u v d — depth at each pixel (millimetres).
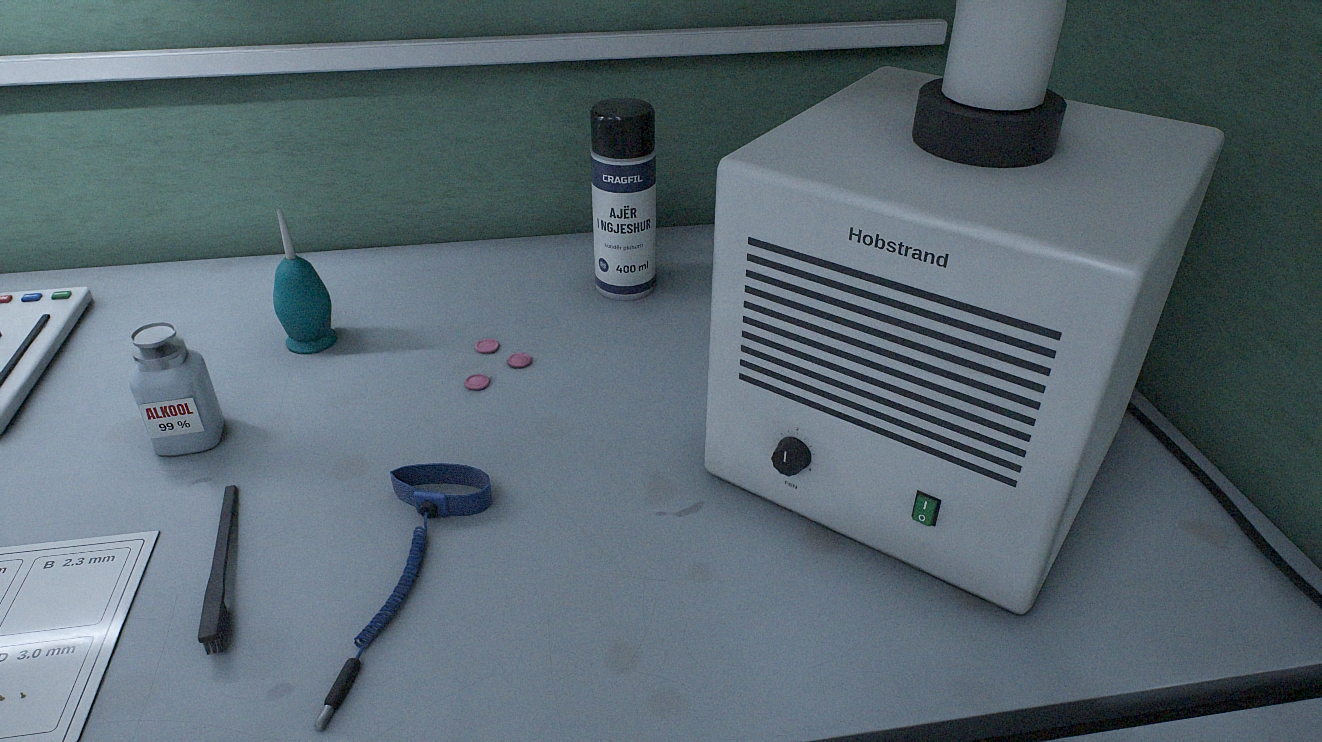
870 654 599
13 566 657
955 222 515
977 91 568
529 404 821
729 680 582
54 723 553
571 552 673
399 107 989
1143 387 840
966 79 570
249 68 925
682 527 695
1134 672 589
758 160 584
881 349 580
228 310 953
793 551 675
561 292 986
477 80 987
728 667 591
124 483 733
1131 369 641
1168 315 799
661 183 1089
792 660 595
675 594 641
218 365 870
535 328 926
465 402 823
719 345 661
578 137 1041
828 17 1011
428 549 675
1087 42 874
